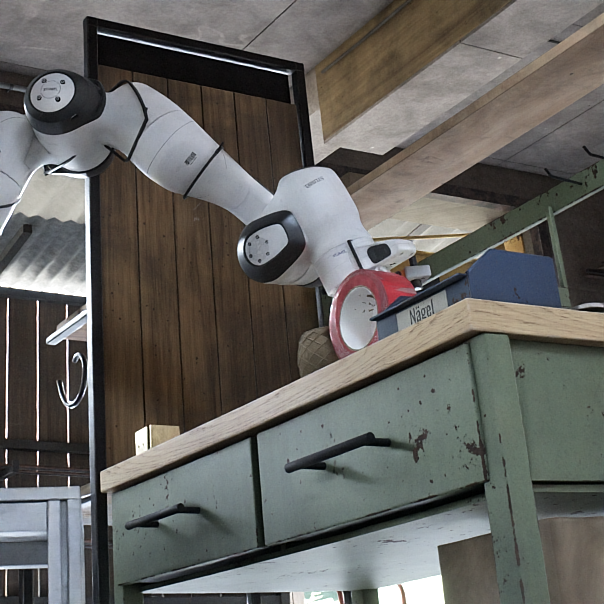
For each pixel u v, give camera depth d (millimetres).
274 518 1479
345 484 1367
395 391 1323
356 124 4094
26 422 5238
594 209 5420
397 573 1801
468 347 1237
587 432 1246
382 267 1551
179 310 2174
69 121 1795
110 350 2071
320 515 1396
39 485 5127
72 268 5509
